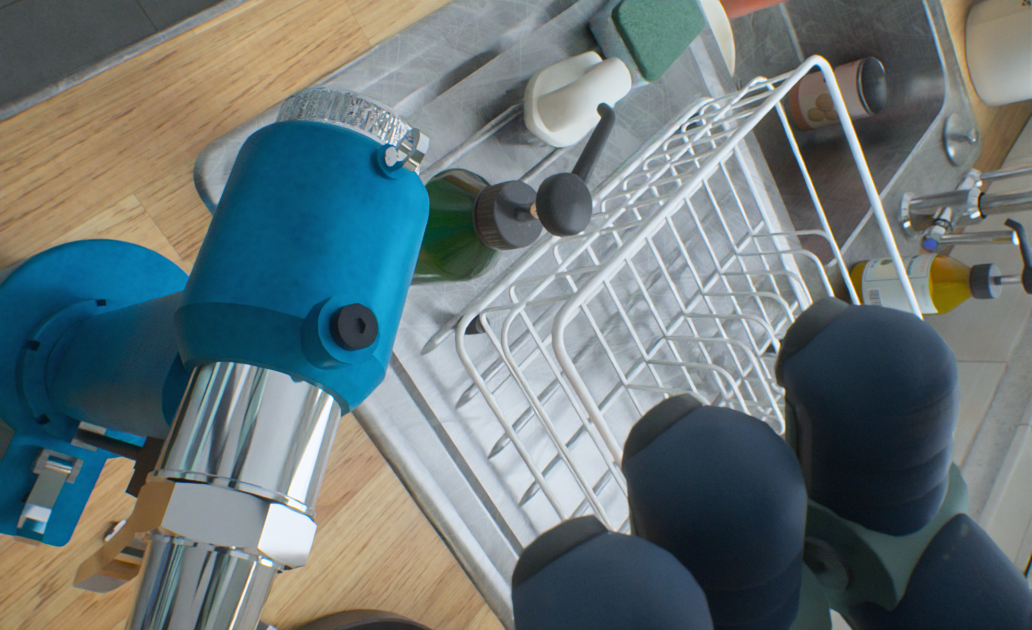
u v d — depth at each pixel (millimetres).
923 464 58
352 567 488
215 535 147
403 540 512
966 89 1093
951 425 57
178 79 434
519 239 409
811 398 58
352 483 491
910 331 56
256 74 462
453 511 534
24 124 387
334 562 481
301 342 159
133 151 418
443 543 531
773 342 615
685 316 667
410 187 184
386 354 176
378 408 500
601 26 630
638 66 636
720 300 739
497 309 511
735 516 52
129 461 411
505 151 583
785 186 1062
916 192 988
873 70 1090
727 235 709
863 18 1078
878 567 61
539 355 596
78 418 254
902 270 697
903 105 1095
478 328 534
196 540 146
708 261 730
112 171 411
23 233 385
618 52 638
